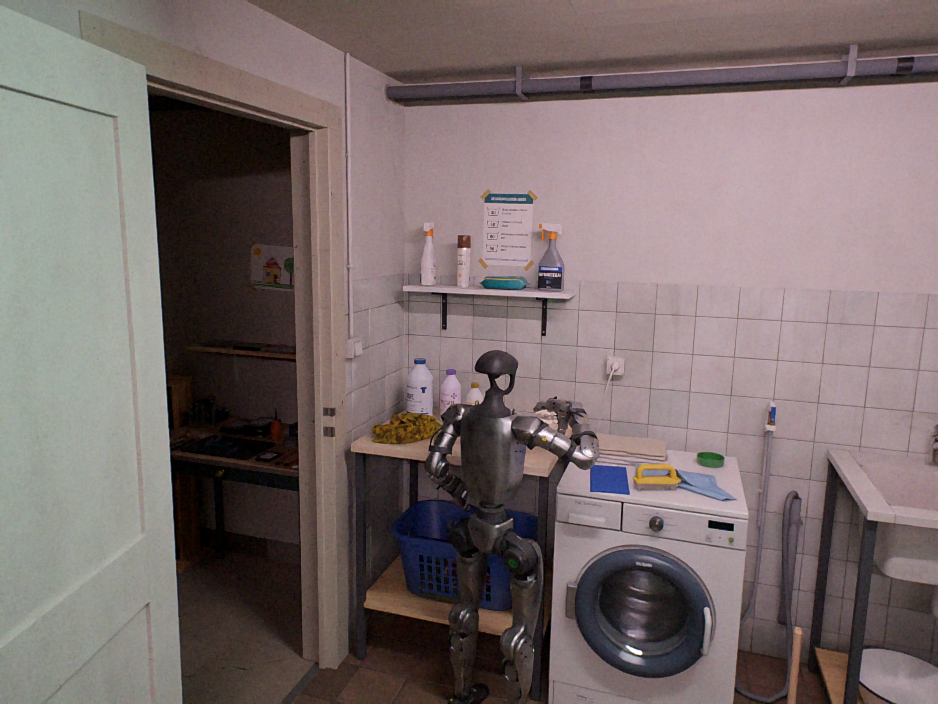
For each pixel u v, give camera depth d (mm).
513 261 2831
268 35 1944
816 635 2640
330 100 2293
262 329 3271
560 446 2029
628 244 2678
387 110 2719
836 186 2427
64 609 1244
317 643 2650
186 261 3345
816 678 2636
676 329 2672
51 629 1213
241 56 1837
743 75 2292
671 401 2722
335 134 2332
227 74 1781
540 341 2851
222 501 3432
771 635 2746
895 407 2479
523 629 2209
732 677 2176
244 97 1853
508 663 2217
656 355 2712
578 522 2223
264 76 1938
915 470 2351
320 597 2577
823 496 2602
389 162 2770
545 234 2774
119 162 1361
